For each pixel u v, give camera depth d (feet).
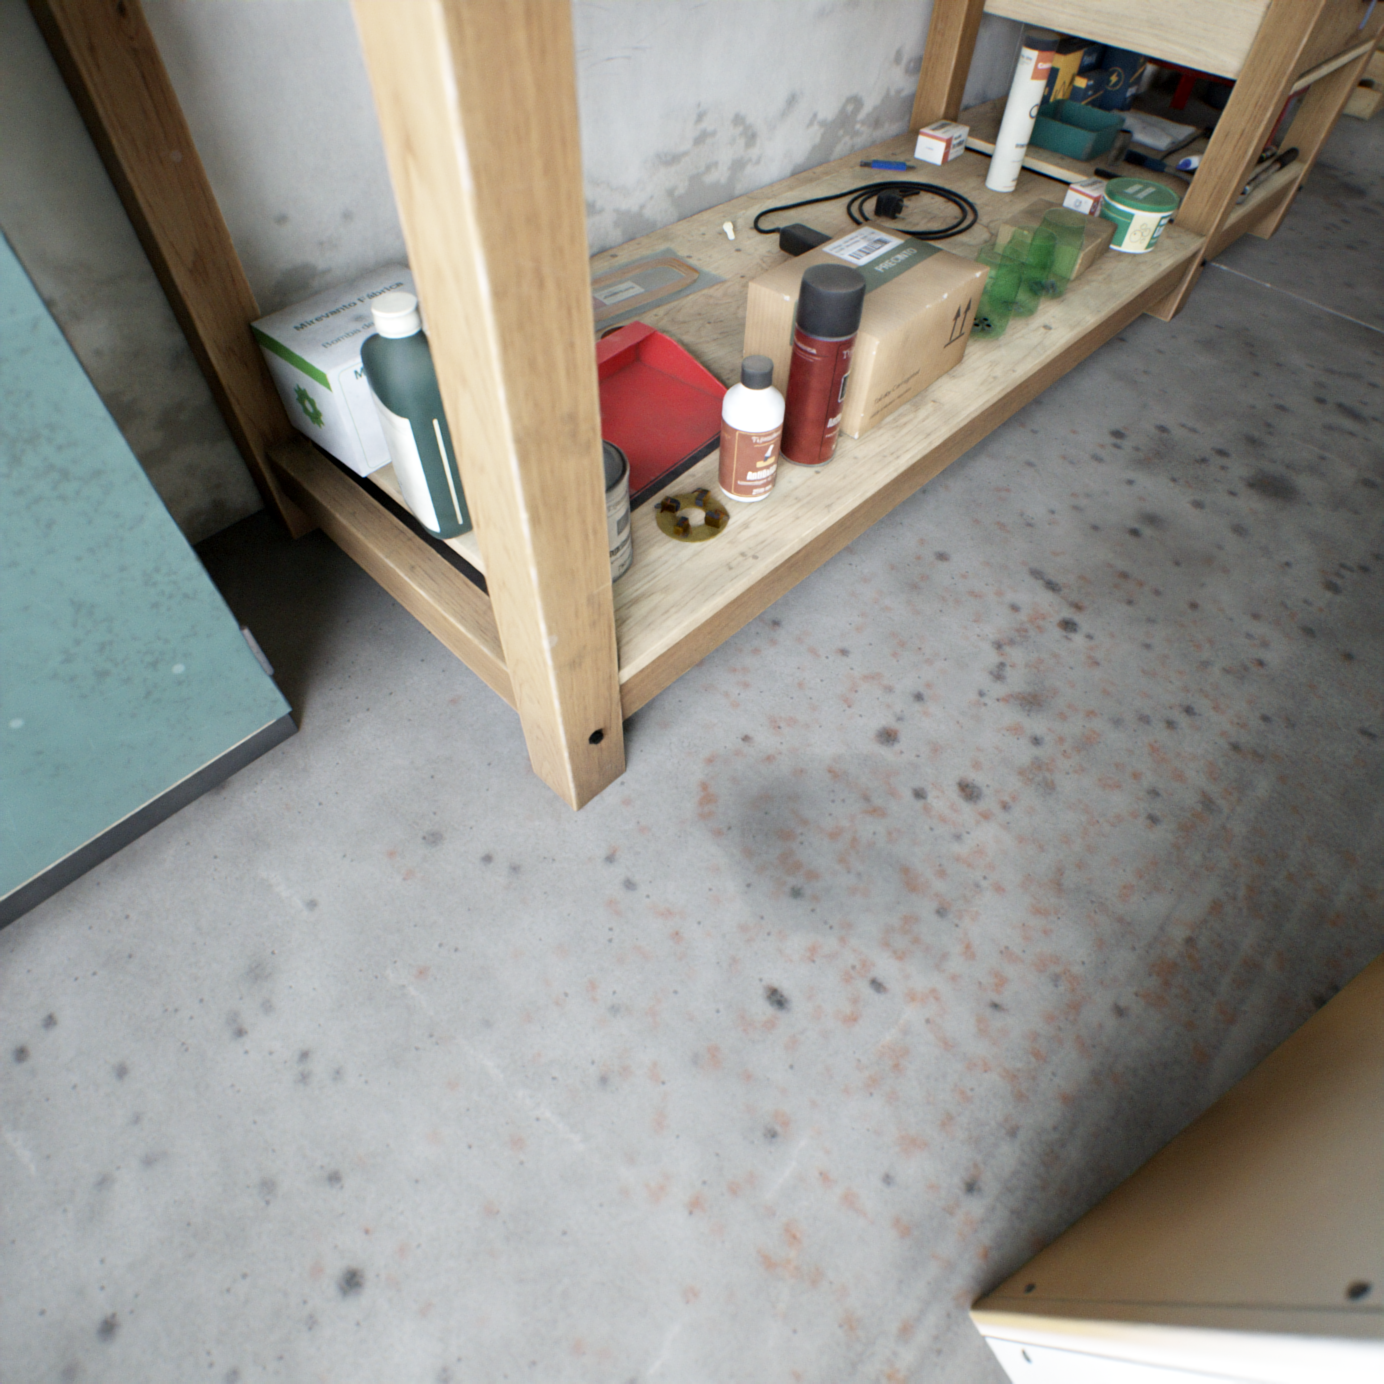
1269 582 3.446
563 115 1.193
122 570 1.824
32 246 2.415
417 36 1.033
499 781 2.757
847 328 2.553
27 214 2.359
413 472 2.480
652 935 2.448
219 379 2.822
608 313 3.592
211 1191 1.997
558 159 1.233
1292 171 5.111
